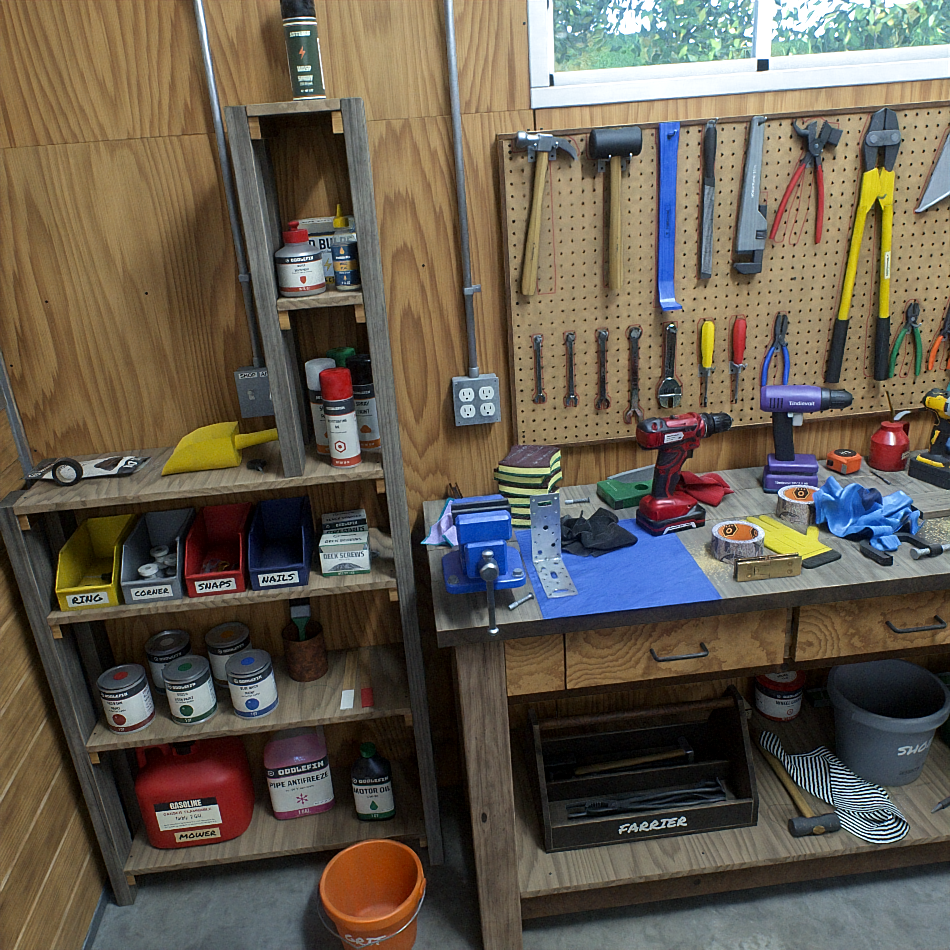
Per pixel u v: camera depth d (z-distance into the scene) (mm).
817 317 2017
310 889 2166
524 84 1786
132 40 1685
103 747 1966
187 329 1907
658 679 1724
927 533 1780
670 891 1959
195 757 2128
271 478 1772
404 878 2048
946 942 1913
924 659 2469
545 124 1819
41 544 1844
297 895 2152
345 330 1943
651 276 1941
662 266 1924
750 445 2154
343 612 2219
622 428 2075
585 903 1947
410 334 1961
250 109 1496
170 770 2106
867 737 2049
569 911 1951
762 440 2152
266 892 2167
